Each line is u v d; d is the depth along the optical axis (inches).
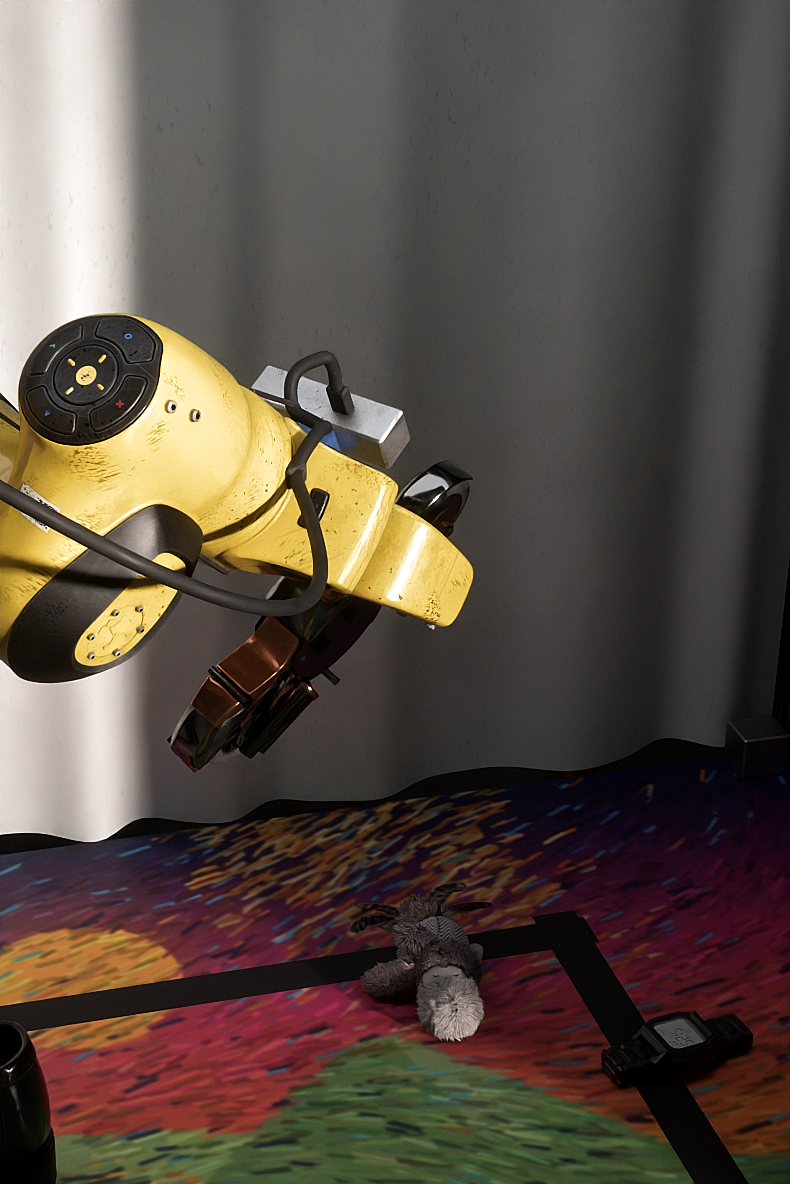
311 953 65.07
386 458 50.36
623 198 66.10
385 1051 61.28
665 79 65.01
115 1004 62.75
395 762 72.17
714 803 72.68
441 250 65.70
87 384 42.99
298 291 64.87
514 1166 57.40
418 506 54.83
